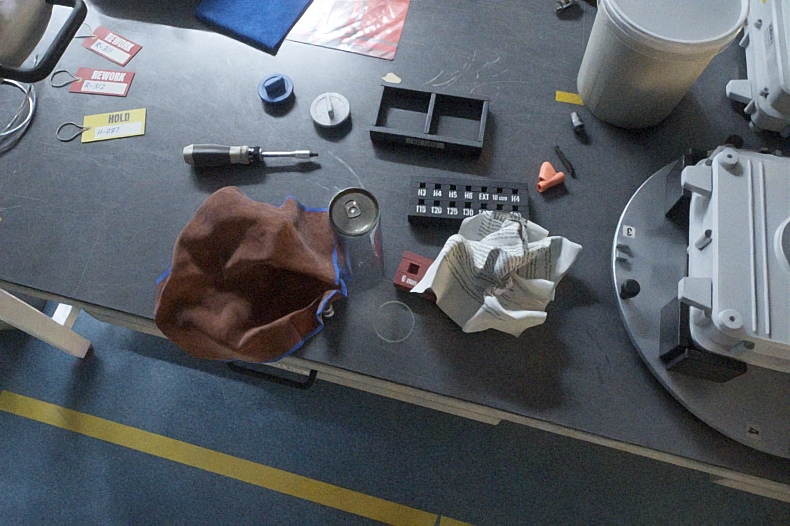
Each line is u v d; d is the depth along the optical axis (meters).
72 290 0.757
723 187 0.665
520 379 0.692
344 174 0.823
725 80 0.879
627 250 0.730
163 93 0.896
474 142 0.812
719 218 0.648
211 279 0.737
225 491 1.442
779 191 0.661
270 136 0.855
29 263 0.775
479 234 0.759
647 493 1.415
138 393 1.553
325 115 0.853
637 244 0.733
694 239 0.671
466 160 0.828
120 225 0.797
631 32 0.696
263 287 0.740
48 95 0.900
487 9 0.955
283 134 0.856
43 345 1.617
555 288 0.741
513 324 0.699
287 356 0.715
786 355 0.599
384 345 0.714
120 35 0.951
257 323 0.726
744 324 0.595
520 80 0.889
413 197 0.779
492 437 1.481
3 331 1.638
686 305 0.640
